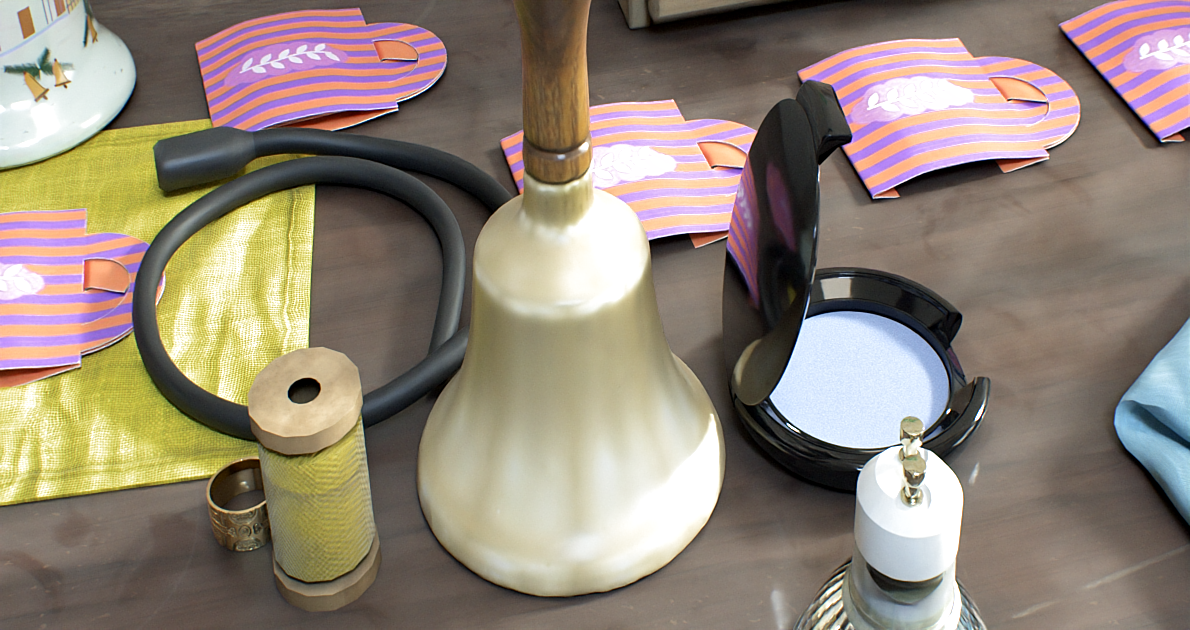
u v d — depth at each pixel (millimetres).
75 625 365
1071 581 364
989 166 489
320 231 476
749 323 388
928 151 483
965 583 365
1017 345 426
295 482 349
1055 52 537
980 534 376
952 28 551
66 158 508
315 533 356
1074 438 399
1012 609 359
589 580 364
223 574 375
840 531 378
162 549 382
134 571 377
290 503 352
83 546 383
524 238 360
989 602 361
